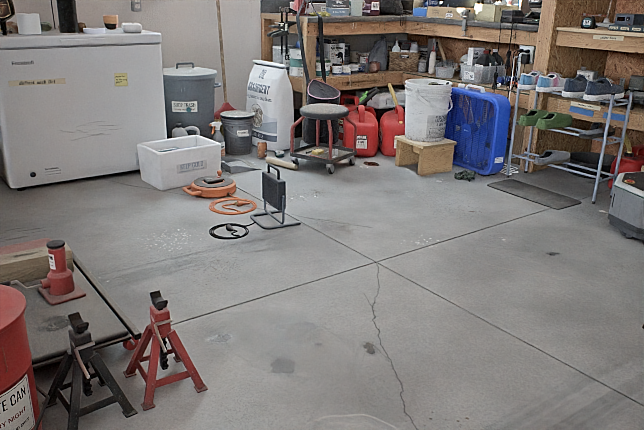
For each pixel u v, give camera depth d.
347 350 2.051
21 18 3.340
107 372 1.686
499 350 2.071
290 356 2.011
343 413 1.748
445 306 2.349
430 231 3.068
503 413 1.764
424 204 3.448
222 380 1.881
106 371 1.685
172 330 1.797
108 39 3.519
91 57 3.496
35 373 1.894
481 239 2.985
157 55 3.718
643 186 2.979
